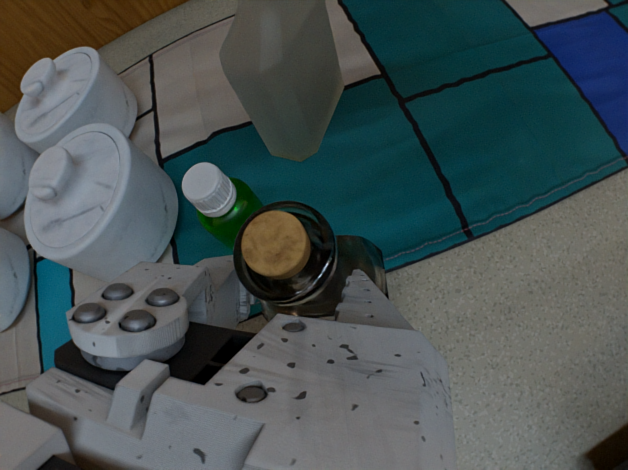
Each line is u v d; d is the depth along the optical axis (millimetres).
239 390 51
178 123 312
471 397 202
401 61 286
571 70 254
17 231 315
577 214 221
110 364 57
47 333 275
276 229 97
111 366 57
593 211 219
